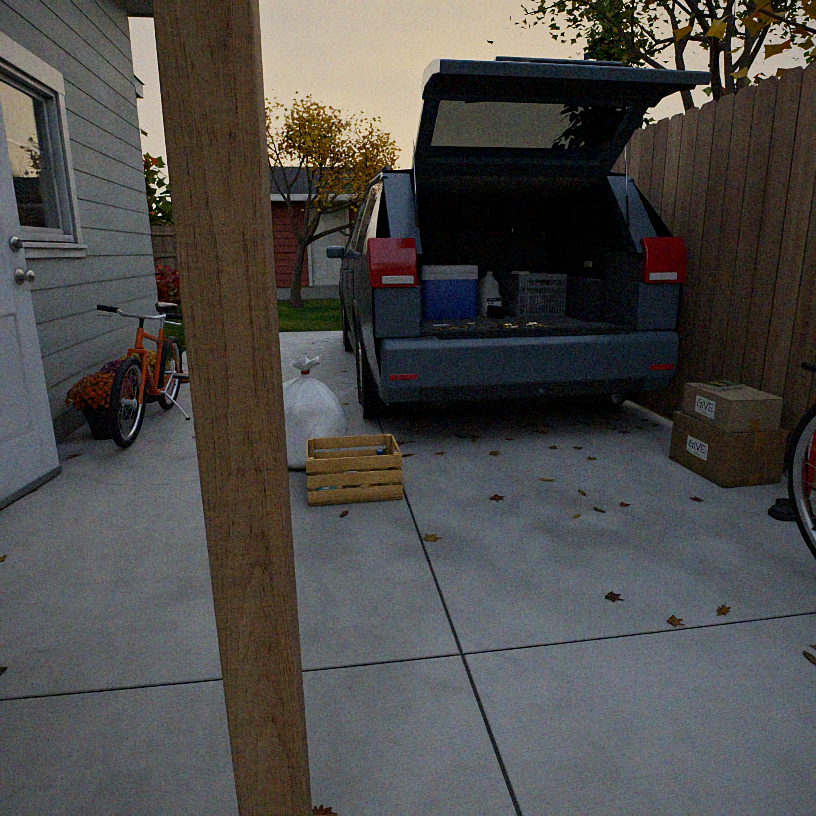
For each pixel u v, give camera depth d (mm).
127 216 4706
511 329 3141
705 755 1220
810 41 4681
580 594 1813
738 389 2725
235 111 554
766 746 1238
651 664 1498
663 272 3140
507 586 1862
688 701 1371
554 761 1214
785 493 2541
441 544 2136
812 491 2557
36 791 1146
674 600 1773
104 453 3146
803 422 1797
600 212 3732
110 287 4259
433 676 1468
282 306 11507
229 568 670
